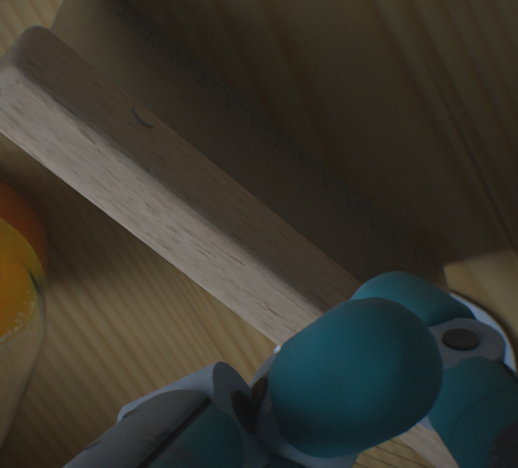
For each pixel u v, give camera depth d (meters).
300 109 0.357
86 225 0.385
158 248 0.260
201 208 0.255
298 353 0.139
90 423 0.430
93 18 0.312
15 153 0.372
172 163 0.260
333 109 0.356
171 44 0.343
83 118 0.246
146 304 0.400
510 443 0.153
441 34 0.341
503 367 0.170
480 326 0.179
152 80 0.311
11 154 0.373
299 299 0.264
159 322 0.403
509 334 0.395
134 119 0.263
